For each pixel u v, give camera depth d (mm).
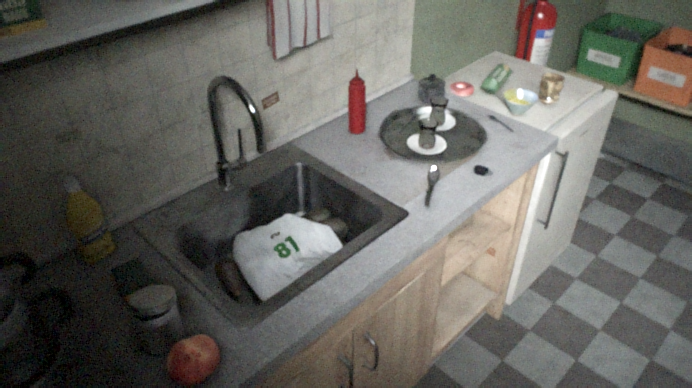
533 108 1973
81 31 949
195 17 1306
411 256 1314
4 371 964
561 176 1864
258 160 1611
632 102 3295
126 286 1181
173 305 1045
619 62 2866
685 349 2144
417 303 1569
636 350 2142
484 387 2021
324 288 1213
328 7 1520
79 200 1193
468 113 1828
